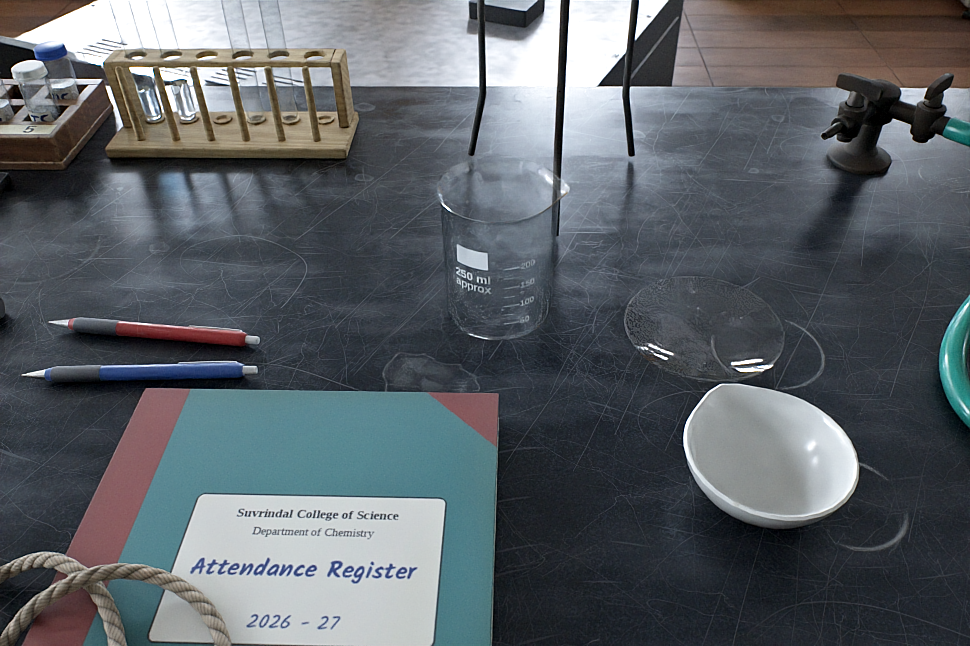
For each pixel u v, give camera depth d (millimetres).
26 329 544
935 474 444
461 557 384
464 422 448
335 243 612
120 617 360
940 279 571
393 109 774
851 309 548
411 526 398
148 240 619
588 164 693
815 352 517
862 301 554
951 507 428
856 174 676
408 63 1310
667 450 459
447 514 403
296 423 449
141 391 499
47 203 659
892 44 2836
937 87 608
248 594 371
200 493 414
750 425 448
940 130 626
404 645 352
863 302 553
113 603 363
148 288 575
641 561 406
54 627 360
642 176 678
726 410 445
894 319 540
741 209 639
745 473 442
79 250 610
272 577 378
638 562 406
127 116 726
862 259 589
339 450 434
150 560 385
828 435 426
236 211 647
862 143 675
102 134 745
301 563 383
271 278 582
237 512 405
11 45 1298
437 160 702
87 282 581
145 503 410
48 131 683
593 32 1394
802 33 2917
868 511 427
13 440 471
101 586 368
